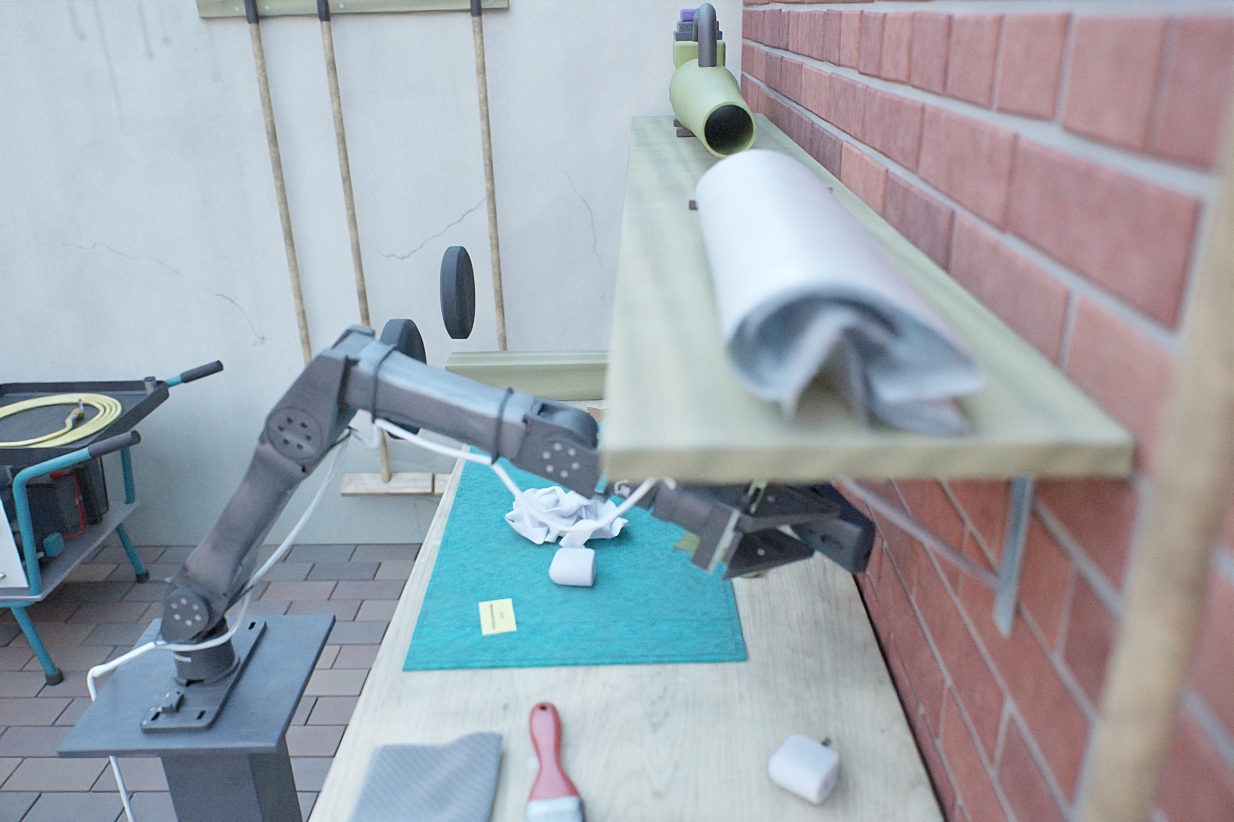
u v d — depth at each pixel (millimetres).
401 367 885
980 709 710
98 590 2721
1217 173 409
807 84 1410
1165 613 330
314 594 2670
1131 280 478
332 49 2294
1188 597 326
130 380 2495
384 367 874
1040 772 606
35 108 2441
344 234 2546
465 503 1294
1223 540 406
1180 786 442
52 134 2465
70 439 2213
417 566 1157
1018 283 625
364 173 2481
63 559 2385
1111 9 504
